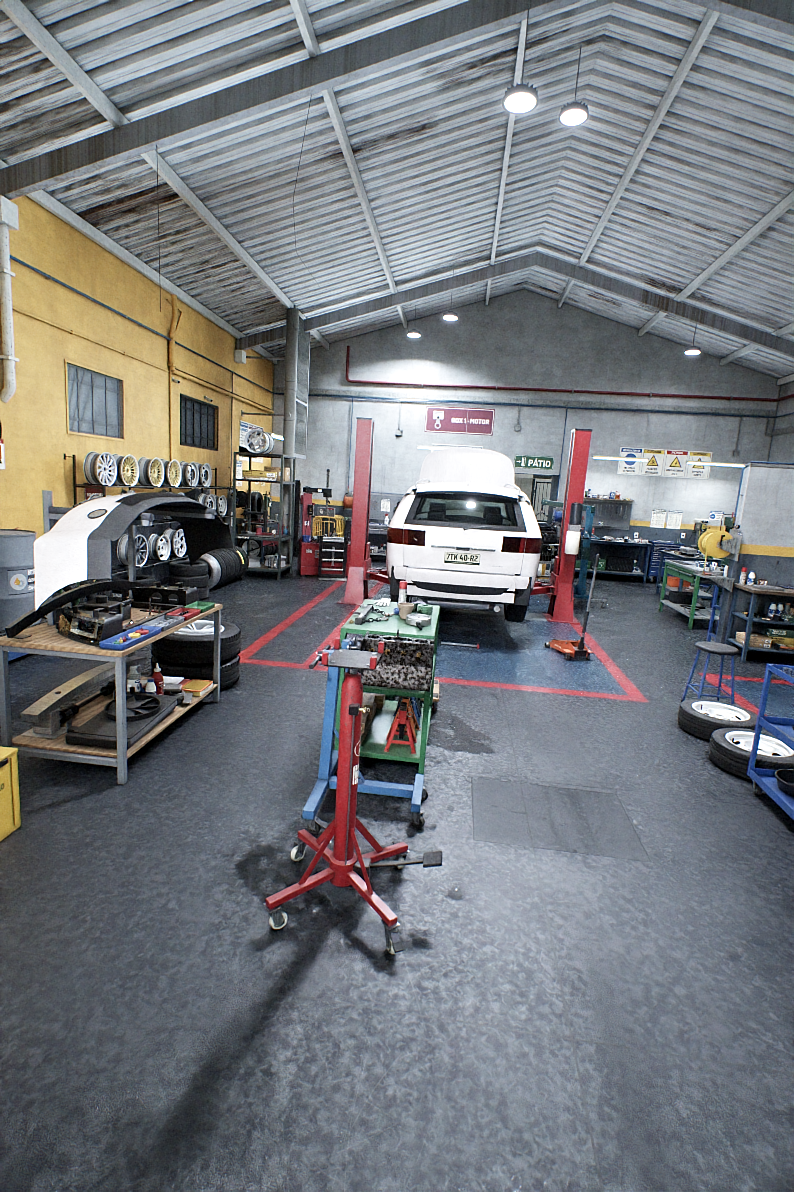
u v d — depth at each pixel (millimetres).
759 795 3784
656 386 13276
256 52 5117
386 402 14028
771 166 6803
